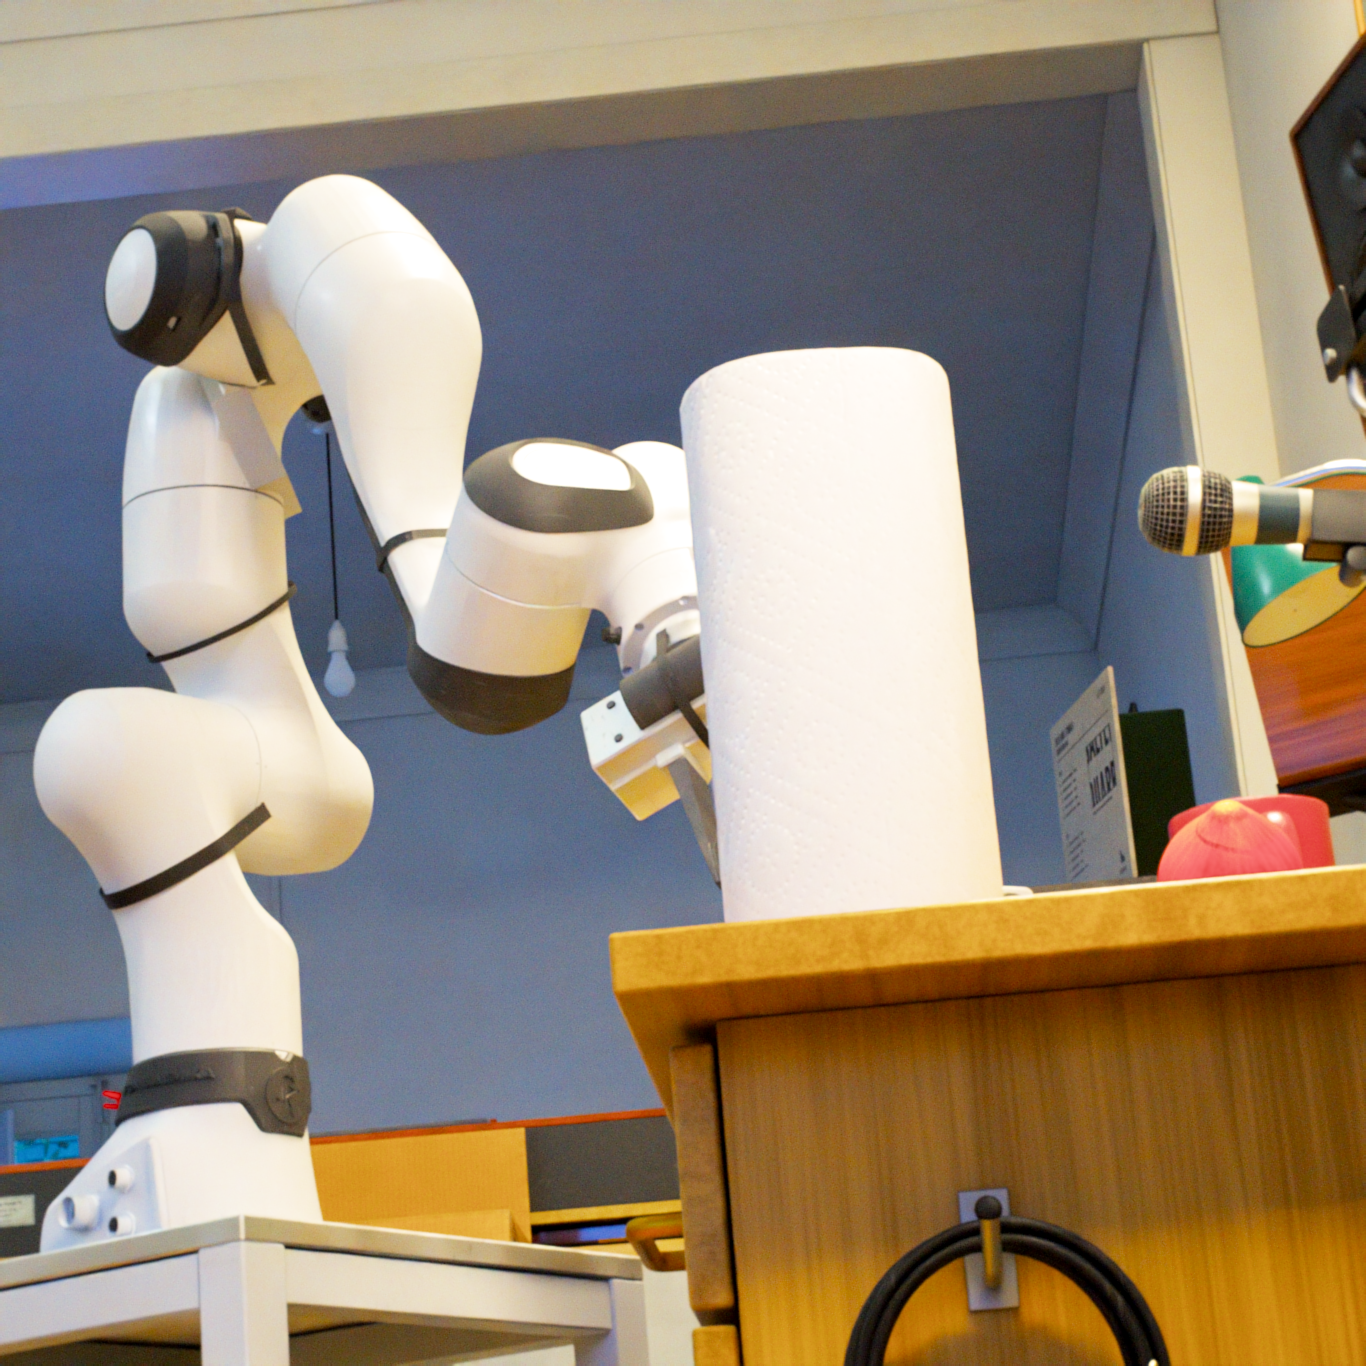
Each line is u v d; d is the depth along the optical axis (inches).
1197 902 58.13
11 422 269.72
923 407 63.94
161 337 90.23
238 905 89.15
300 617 319.92
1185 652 249.79
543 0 201.53
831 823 60.91
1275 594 108.11
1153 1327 57.64
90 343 256.23
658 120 202.57
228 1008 88.33
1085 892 58.35
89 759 88.09
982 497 302.50
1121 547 295.59
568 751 335.99
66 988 333.15
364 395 85.81
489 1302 84.69
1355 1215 59.11
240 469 92.86
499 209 239.42
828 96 201.23
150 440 93.16
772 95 200.59
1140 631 284.98
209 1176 86.71
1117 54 198.86
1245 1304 58.83
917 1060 60.51
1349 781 116.86
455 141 203.23
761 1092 60.57
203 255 89.68
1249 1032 60.18
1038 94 202.99
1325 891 58.01
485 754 336.59
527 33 200.99
